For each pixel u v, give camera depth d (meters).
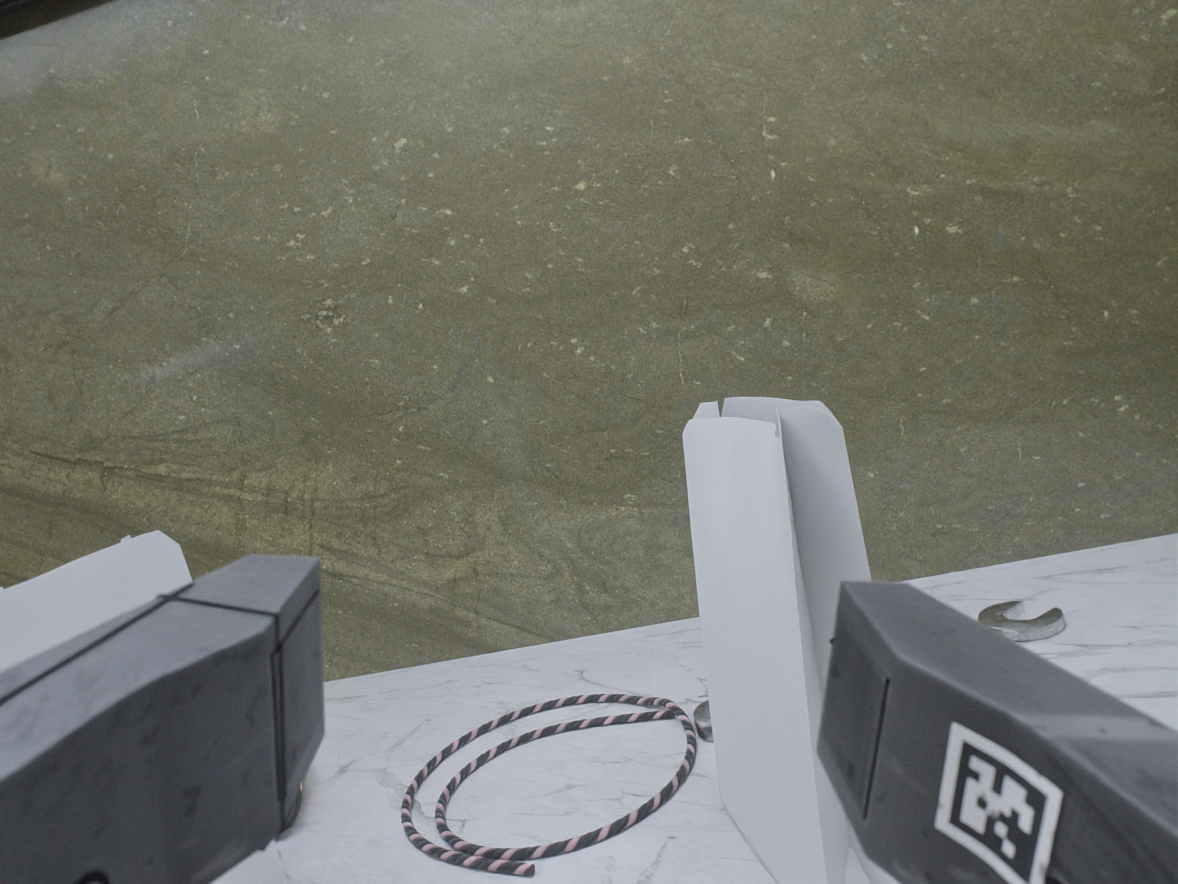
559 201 0.818
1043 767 0.076
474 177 0.825
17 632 0.390
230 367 0.894
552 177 0.815
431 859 0.550
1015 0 0.735
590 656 0.834
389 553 0.907
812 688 0.379
